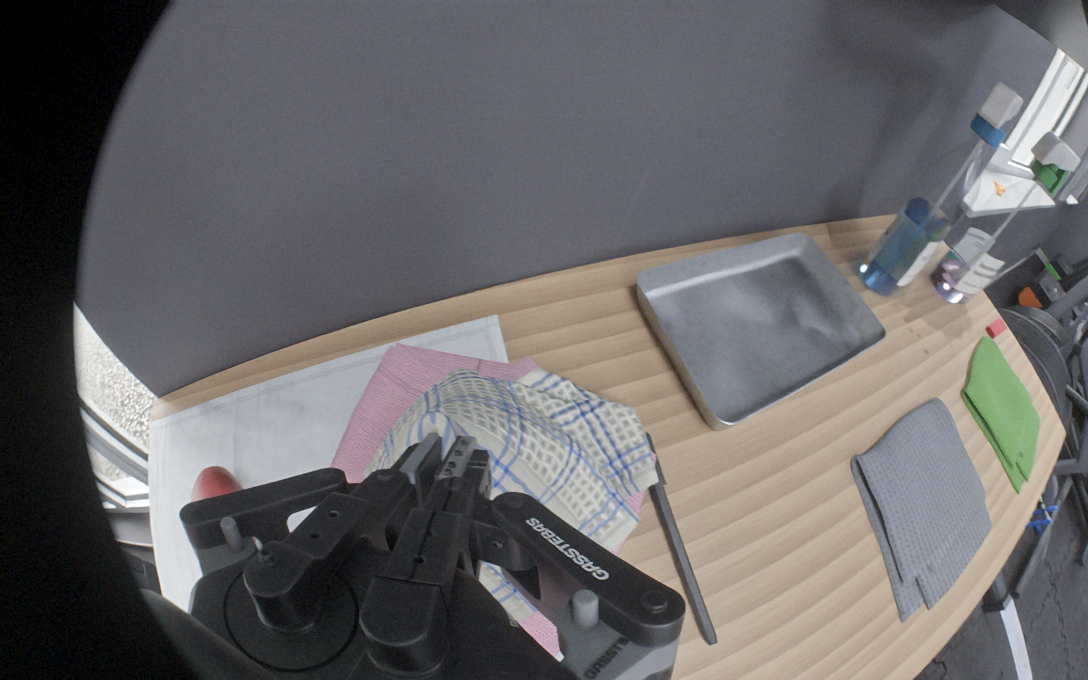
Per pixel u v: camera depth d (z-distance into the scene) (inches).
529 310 11.91
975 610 34.54
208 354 6.79
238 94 3.28
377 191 7.57
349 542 2.03
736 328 12.91
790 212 16.17
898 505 9.74
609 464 9.13
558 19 6.39
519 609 6.85
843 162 14.59
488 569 6.91
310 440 7.74
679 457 10.10
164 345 4.87
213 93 2.69
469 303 11.62
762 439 10.80
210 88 2.53
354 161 6.59
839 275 14.07
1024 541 41.85
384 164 7.14
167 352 5.10
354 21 4.10
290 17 3.01
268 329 8.20
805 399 11.83
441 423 4.86
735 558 8.67
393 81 5.72
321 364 9.11
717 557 8.64
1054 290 74.64
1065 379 20.69
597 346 11.63
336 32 4.03
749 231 16.12
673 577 8.19
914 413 11.97
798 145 12.77
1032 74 12.97
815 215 17.20
